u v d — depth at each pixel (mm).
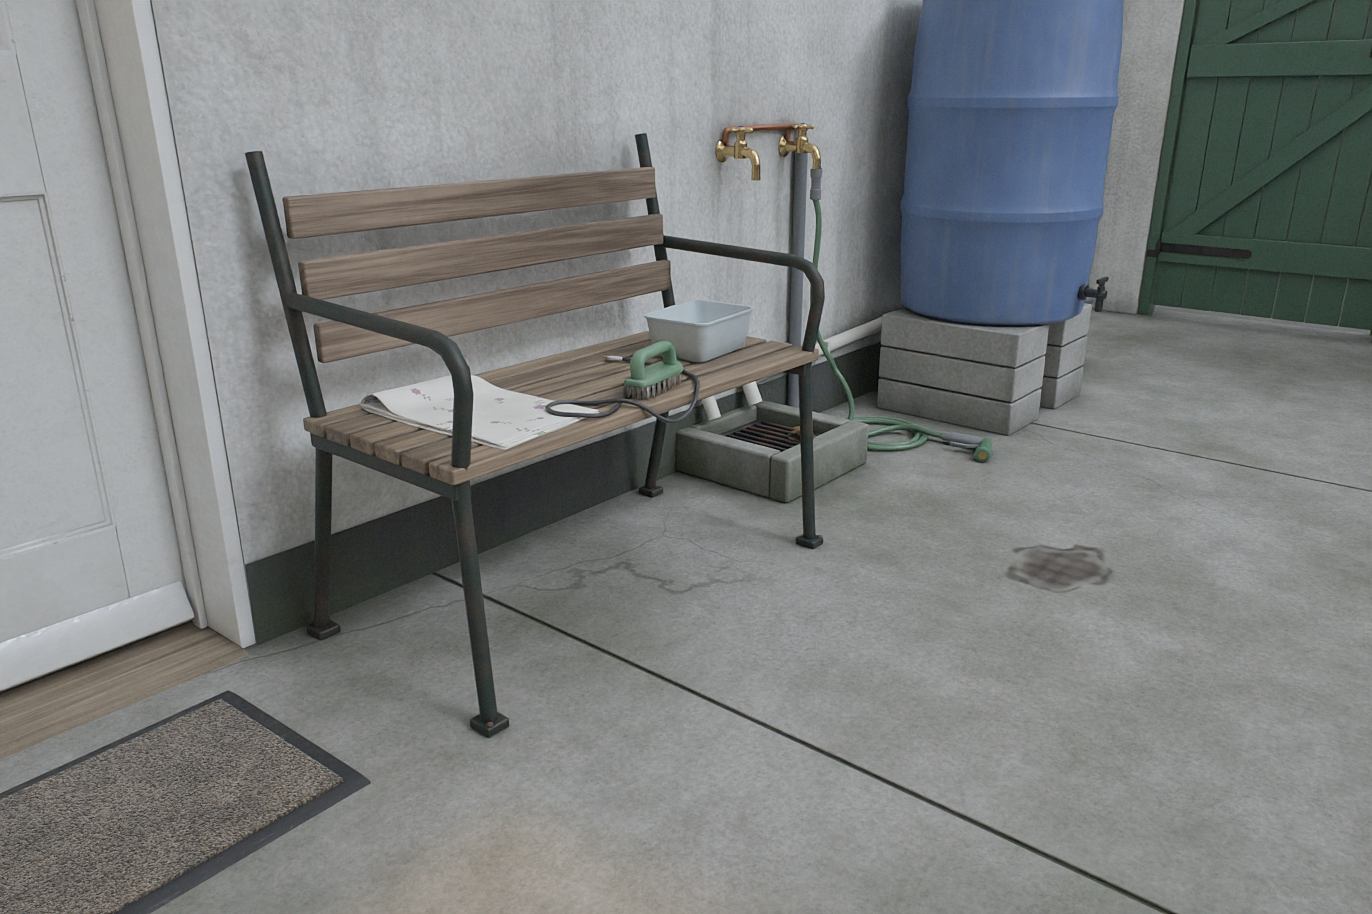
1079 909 1297
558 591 2100
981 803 1484
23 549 1729
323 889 1328
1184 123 4331
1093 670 1820
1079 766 1565
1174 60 4268
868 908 1296
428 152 1960
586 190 2157
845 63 2952
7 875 1345
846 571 2186
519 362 2246
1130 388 3501
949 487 2643
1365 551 2286
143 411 1822
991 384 3017
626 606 2039
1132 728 1657
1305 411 3253
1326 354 3931
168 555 1911
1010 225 2892
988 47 2776
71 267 1688
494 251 1979
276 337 1805
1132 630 1953
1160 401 3357
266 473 1845
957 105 2857
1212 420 3168
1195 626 1968
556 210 2235
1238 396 3410
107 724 1671
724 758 1580
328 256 1848
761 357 2124
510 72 2066
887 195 3287
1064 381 3284
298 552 1924
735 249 2225
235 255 1720
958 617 1998
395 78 1875
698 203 2590
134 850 1385
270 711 1702
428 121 1946
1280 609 2033
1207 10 4179
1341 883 1344
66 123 1641
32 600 1752
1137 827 1439
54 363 1711
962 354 3051
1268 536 2359
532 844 1403
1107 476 2717
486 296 1959
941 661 1846
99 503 1812
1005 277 2947
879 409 3278
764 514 2476
